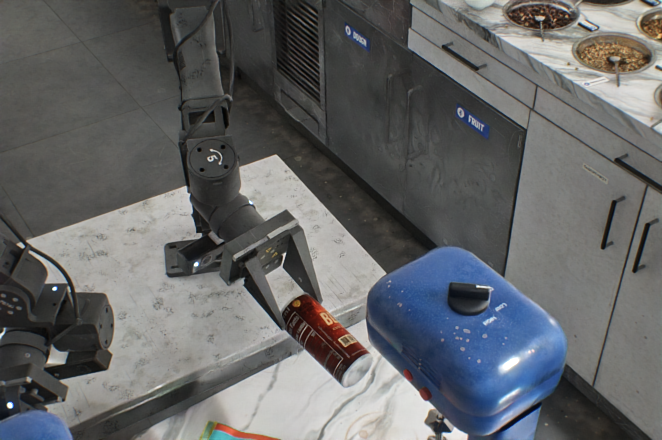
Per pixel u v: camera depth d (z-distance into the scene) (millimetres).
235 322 1361
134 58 3804
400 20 2417
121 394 1262
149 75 3702
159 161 3260
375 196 3052
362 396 1290
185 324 1360
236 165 1066
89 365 1186
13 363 1107
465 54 2230
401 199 2771
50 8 4130
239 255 1074
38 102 3554
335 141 3009
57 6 4144
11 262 1095
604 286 2110
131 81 3668
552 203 2156
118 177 3190
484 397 754
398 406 1276
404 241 2915
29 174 3207
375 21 2524
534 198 2207
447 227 2602
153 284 1426
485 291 790
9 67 3749
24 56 3815
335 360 1062
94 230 1526
